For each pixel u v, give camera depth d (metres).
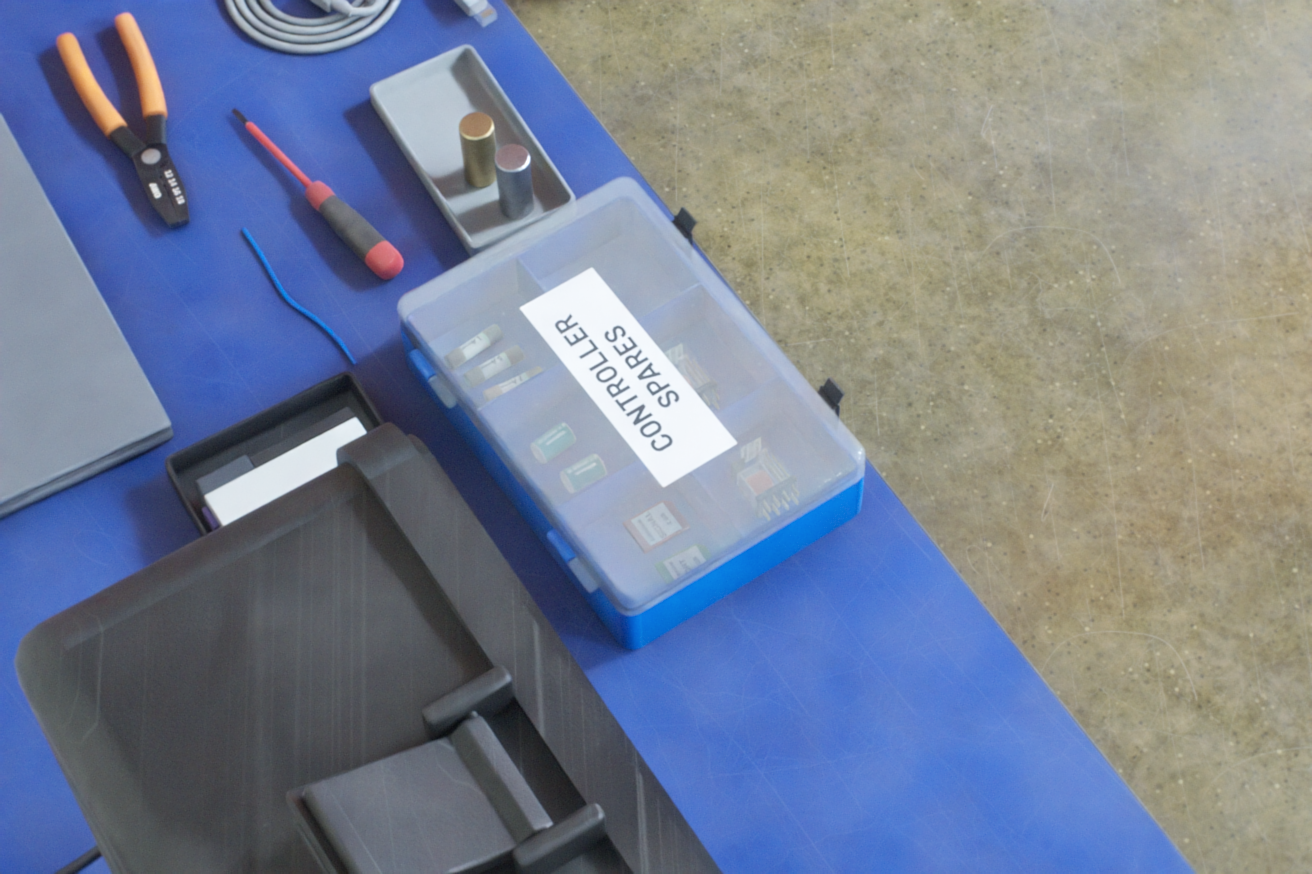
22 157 1.702
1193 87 2.708
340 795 0.926
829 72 2.724
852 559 1.562
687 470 1.523
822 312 2.568
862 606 1.546
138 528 1.581
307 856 0.946
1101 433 2.492
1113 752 2.320
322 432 1.582
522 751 0.966
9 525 1.584
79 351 1.623
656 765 1.495
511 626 0.986
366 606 0.998
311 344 1.648
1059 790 1.483
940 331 2.555
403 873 0.913
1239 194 2.636
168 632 0.994
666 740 1.503
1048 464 2.475
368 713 0.975
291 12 1.789
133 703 0.979
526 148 1.721
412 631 0.993
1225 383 2.519
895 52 2.737
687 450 1.530
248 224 1.697
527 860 0.923
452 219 1.678
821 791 1.485
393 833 0.923
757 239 2.615
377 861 0.913
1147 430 2.493
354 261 1.681
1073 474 2.469
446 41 1.774
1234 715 2.337
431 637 0.991
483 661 0.985
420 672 0.984
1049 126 2.684
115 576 1.564
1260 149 2.665
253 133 1.728
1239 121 2.684
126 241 1.692
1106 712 2.340
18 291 1.647
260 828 0.952
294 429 1.612
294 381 1.634
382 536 1.014
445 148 1.723
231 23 1.785
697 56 2.738
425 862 0.918
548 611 1.547
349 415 1.581
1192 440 2.486
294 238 1.691
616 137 2.684
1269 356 2.535
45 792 1.492
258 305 1.664
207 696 0.980
